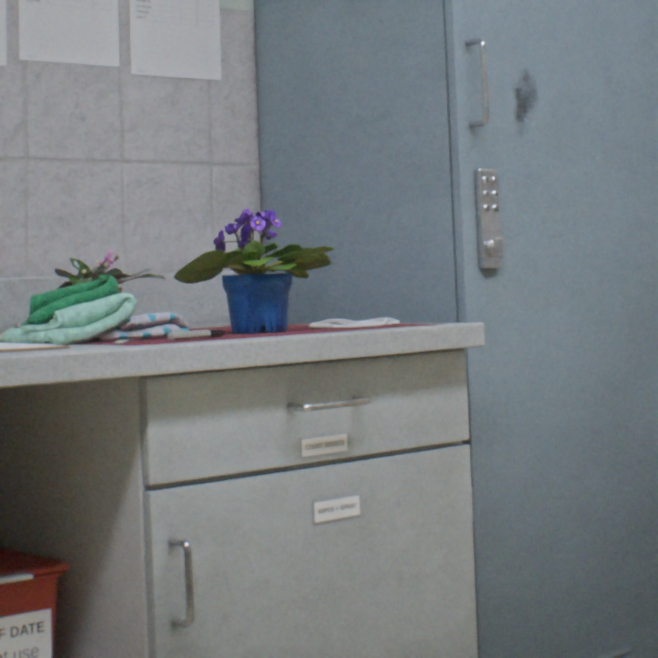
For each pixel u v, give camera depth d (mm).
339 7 2881
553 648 2710
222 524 2170
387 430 2403
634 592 2879
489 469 2637
